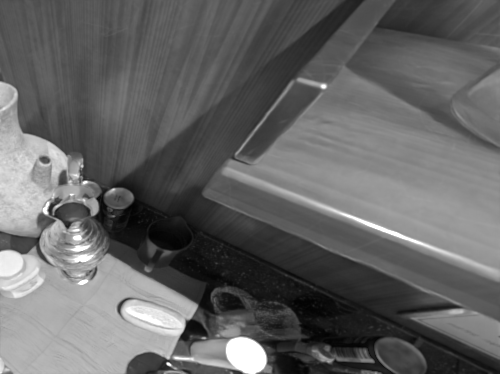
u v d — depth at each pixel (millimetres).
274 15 208
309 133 126
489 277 88
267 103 260
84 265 376
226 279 517
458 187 105
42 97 453
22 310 499
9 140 335
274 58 229
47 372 441
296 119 92
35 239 584
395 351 338
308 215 109
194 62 269
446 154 115
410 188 106
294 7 199
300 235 120
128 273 531
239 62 247
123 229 589
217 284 512
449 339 350
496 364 347
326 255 367
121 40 295
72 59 354
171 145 372
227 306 489
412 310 354
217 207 418
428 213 99
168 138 366
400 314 365
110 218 523
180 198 453
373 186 107
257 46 230
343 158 116
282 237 388
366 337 363
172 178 425
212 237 479
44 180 351
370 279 356
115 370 439
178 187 434
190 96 300
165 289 510
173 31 258
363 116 131
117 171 497
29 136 399
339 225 105
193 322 476
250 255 457
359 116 131
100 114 405
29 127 556
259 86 253
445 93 138
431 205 101
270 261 447
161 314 440
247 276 506
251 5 211
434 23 169
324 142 122
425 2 165
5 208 381
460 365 371
